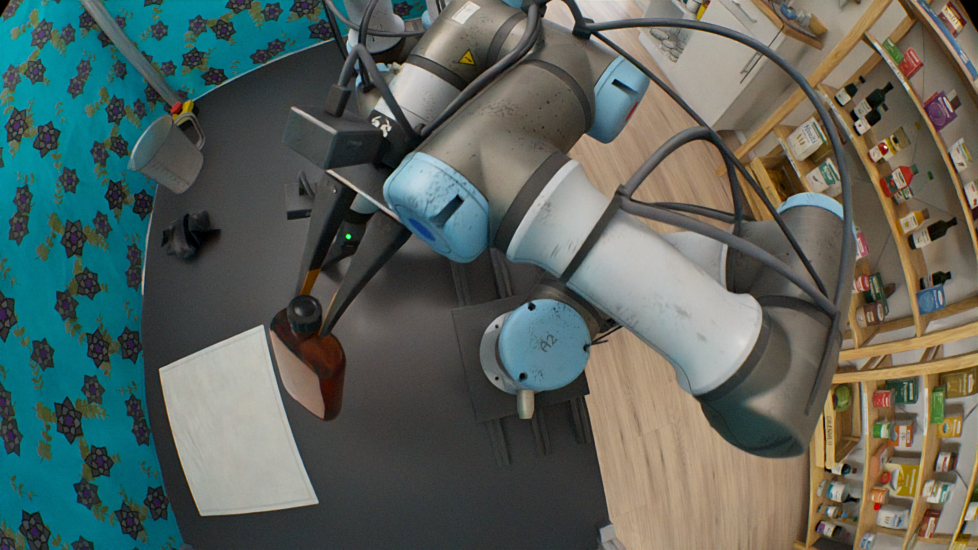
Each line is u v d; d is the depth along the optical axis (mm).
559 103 159
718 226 1429
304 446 495
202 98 690
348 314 550
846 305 121
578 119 170
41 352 214
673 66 1550
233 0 463
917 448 487
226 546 429
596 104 175
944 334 336
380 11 340
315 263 275
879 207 761
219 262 569
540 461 500
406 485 487
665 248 143
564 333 316
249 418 501
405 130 184
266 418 503
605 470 1178
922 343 446
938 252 448
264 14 555
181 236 552
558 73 160
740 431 131
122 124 448
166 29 416
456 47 189
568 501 483
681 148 1531
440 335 545
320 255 275
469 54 193
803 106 1024
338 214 261
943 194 360
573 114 166
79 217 342
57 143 236
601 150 1504
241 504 458
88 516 196
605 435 1211
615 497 1149
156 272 562
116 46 328
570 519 475
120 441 371
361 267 255
